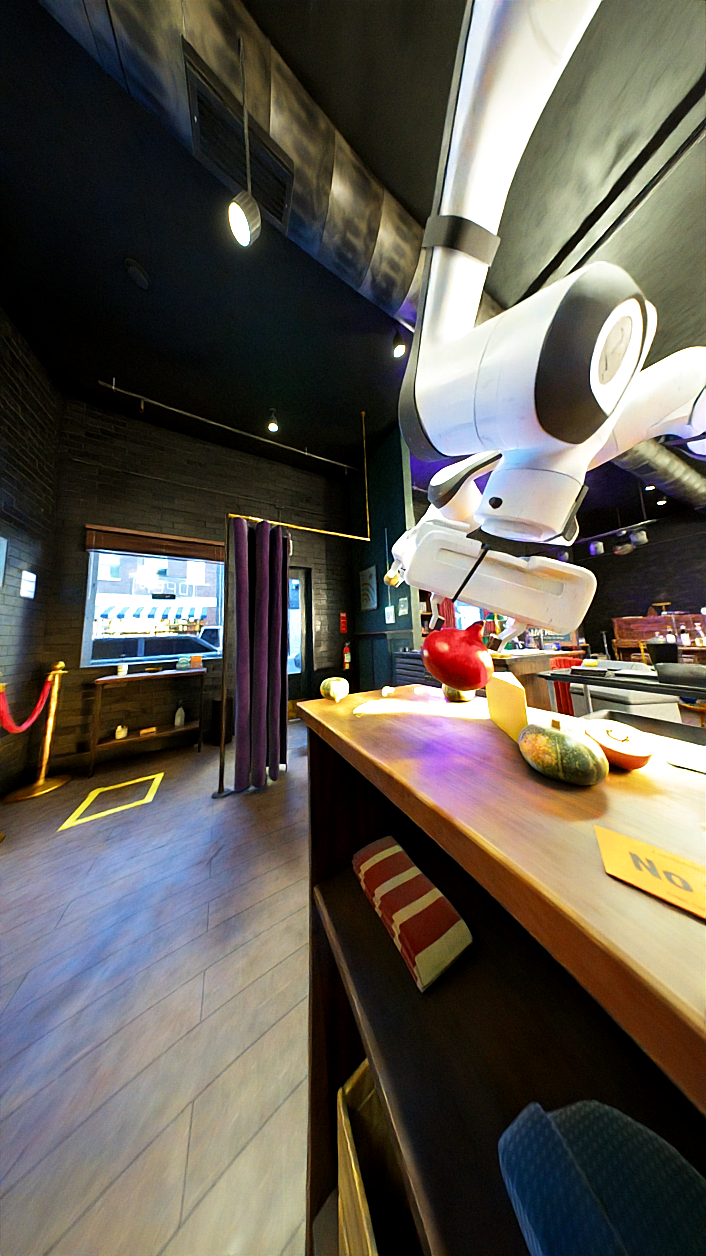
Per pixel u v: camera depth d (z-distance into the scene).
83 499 2.646
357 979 0.452
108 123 1.445
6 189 1.640
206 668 2.935
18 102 1.437
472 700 0.617
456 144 0.207
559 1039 0.403
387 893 0.544
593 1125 0.339
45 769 2.136
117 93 1.388
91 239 1.756
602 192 1.681
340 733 0.435
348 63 1.320
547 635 5.175
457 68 0.201
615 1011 0.144
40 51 1.345
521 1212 0.304
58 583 2.488
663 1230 0.303
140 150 1.492
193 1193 0.626
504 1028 0.407
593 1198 0.304
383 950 0.486
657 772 0.301
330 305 2.018
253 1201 0.612
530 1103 0.360
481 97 0.194
